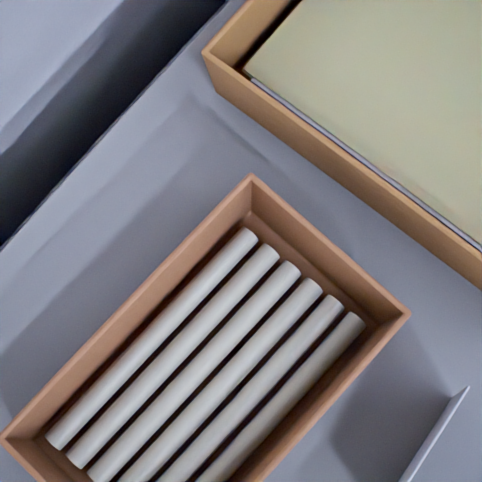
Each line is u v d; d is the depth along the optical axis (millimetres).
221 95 477
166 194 466
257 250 447
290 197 466
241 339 444
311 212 464
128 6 553
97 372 440
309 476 432
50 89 541
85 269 457
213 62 431
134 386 429
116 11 544
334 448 436
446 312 452
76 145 636
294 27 469
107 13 536
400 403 441
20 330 449
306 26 469
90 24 527
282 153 472
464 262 430
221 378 429
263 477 393
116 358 442
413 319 451
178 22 640
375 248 460
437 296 454
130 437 422
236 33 447
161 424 427
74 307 452
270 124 459
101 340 414
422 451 409
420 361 446
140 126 475
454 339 449
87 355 412
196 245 430
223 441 426
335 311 438
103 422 424
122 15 555
